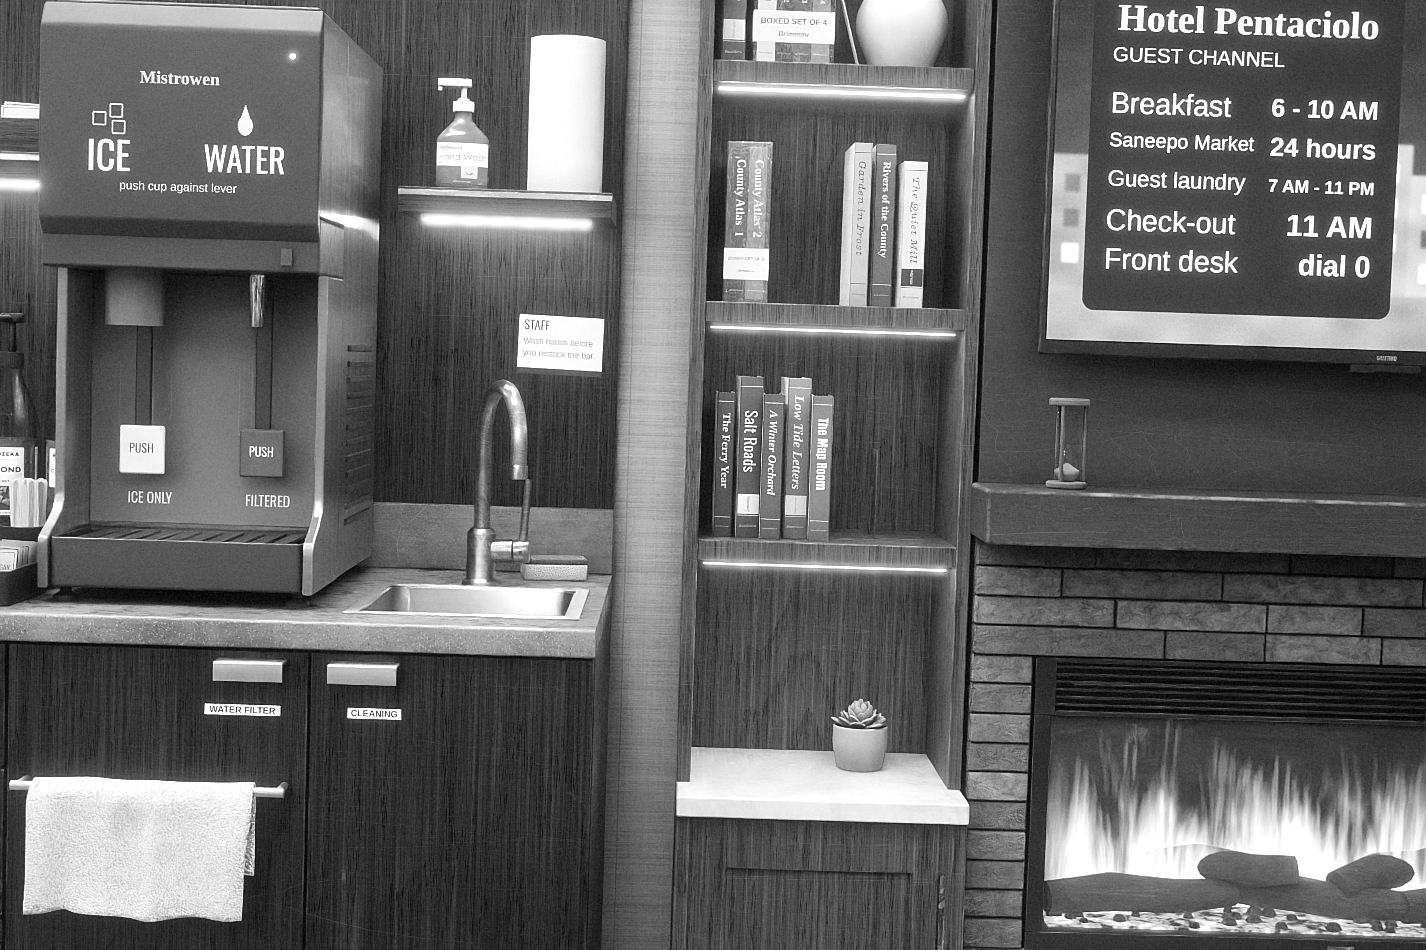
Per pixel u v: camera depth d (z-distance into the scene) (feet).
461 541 10.534
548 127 9.965
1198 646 9.778
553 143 9.961
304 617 8.561
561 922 8.602
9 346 9.917
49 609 8.551
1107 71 9.408
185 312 9.290
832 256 10.574
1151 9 9.394
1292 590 9.775
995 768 9.816
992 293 9.719
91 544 8.742
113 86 8.566
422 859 8.578
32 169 9.732
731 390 10.607
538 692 8.544
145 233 8.650
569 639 8.467
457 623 8.530
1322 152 9.444
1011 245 9.707
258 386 9.164
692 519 9.761
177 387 9.310
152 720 8.527
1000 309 9.724
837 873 9.639
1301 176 9.449
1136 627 9.755
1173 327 9.481
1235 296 9.477
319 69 8.576
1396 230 9.470
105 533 9.059
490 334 10.545
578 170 9.981
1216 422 9.771
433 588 9.746
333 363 9.106
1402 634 9.778
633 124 10.565
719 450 9.931
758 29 9.803
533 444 10.582
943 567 9.811
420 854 8.577
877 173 9.851
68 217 8.597
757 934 9.651
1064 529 9.262
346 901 8.584
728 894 9.637
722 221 10.555
